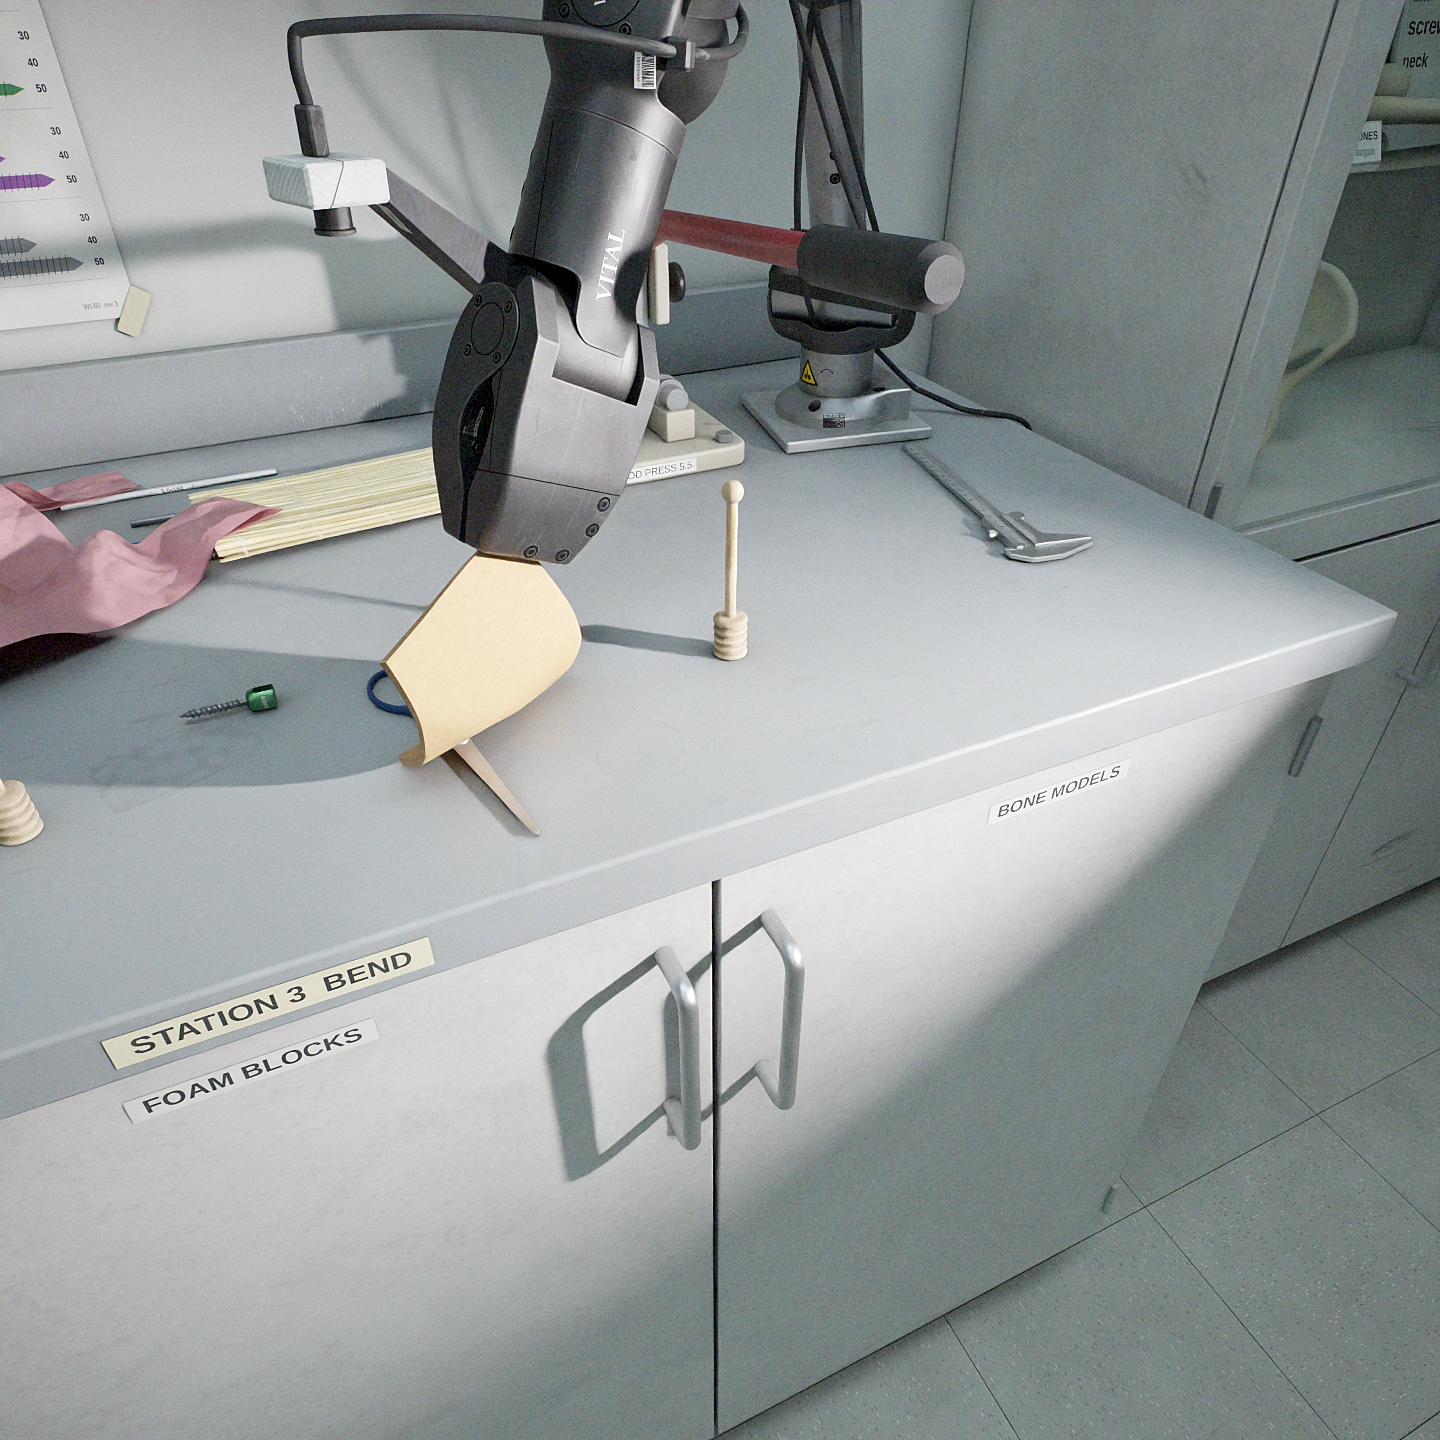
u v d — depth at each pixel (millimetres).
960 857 627
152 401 858
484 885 459
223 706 560
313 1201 544
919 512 776
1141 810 688
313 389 906
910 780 531
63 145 759
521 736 549
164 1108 464
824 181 769
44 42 724
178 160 794
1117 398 945
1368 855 1455
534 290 450
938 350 1166
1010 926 698
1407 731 1292
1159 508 779
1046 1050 830
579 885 470
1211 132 793
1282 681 634
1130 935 782
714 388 1014
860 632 634
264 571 706
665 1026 592
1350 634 638
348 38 798
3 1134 434
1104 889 725
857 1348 1023
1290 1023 1498
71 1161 458
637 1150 652
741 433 913
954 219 1086
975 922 675
